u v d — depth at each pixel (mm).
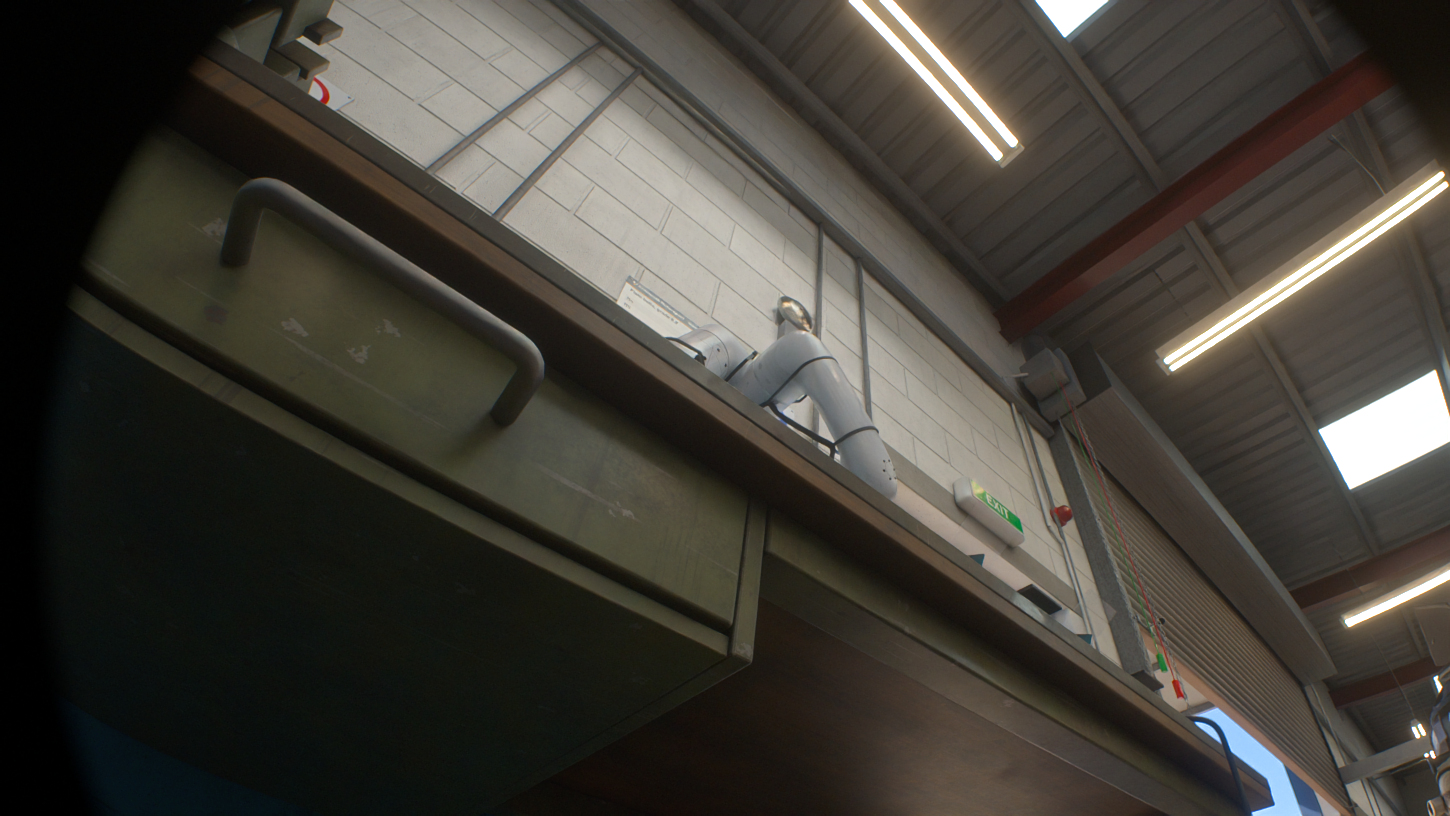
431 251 298
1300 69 3135
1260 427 5187
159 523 275
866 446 819
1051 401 3687
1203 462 5532
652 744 701
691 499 363
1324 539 6137
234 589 312
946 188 4021
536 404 320
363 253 238
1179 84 3344
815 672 570
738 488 397
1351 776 4953
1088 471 3722
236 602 322
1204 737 700
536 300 317
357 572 294
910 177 4002
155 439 235
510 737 422
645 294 1677
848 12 3296
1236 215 3874
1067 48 3171
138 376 211
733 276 2079
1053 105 3545
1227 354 4675
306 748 474
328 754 479
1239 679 3977
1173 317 4504
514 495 285
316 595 311
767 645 541
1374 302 4180
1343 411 4914
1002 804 791
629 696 368
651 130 2236
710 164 2432
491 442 291
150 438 234
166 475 250
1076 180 3864
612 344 339
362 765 489
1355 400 4816
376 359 269
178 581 311
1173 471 3954
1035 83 3466
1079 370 3776
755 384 889
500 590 298
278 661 368
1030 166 3837
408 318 291
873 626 442
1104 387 3556
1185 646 3329
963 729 640
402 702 395
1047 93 3525
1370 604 5175
